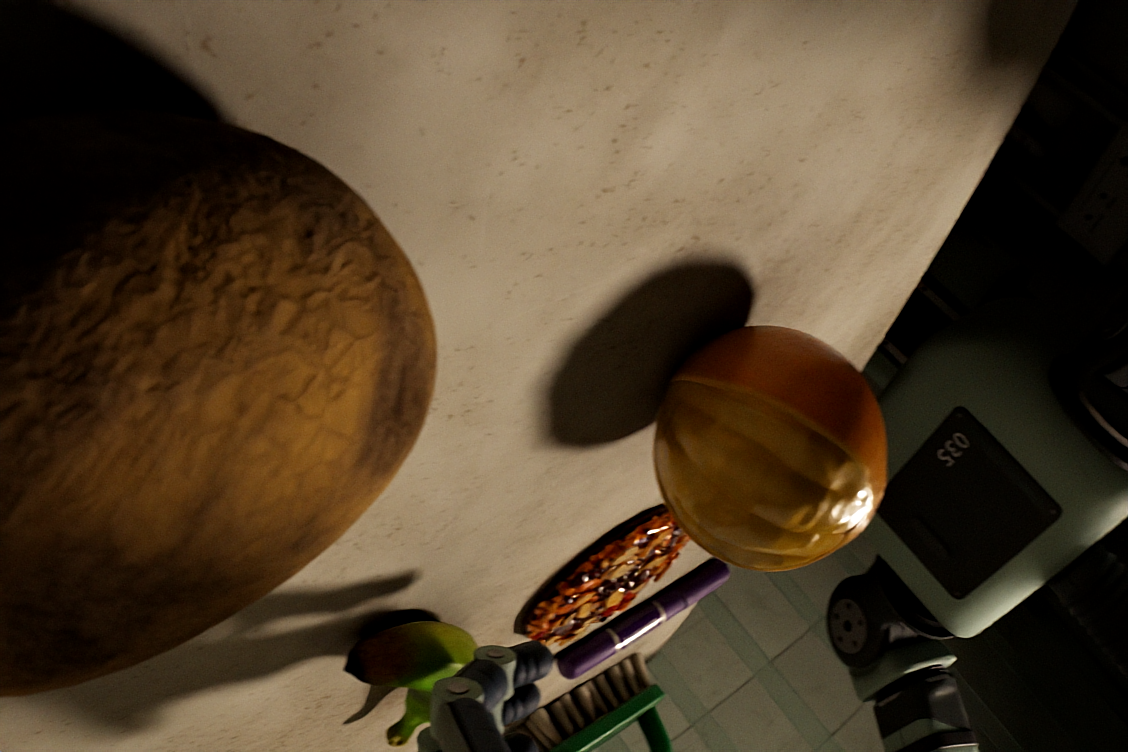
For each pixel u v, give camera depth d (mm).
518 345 152
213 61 73
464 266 124
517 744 207
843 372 181
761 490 175
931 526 612
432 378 78
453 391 150
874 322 311
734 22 119
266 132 84
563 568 285
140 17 64
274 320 52
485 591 250
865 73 156
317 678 218
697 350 198
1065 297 2230
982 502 565
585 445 210
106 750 169
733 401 180
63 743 153
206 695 181
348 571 179
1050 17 199
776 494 174
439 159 104
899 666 669
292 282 54
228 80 76
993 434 545
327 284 58
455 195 111
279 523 58
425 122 97
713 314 199
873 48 151
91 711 151
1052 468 510
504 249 128
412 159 101
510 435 178
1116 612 527
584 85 110
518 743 207
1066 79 2044
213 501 50
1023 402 525
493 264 129
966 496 577
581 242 140
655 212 147
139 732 173
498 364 153
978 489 566
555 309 151
